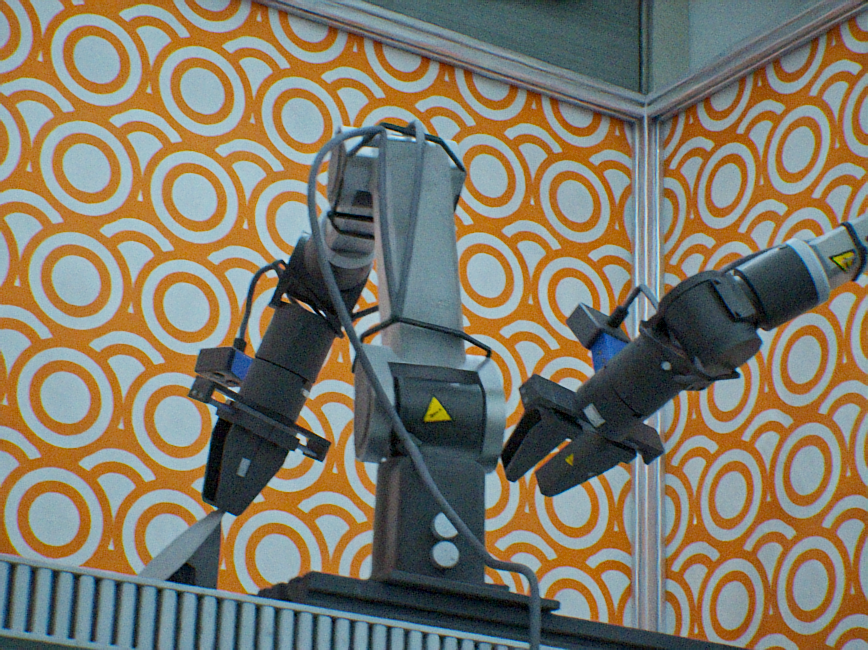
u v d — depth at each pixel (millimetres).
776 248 1771
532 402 1785
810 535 2388
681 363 1748
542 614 1406
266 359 1883
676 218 2721
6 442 2207
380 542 1418
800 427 2439
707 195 2677
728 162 2655
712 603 2505
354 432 1471
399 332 1487
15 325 2248
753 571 2456
